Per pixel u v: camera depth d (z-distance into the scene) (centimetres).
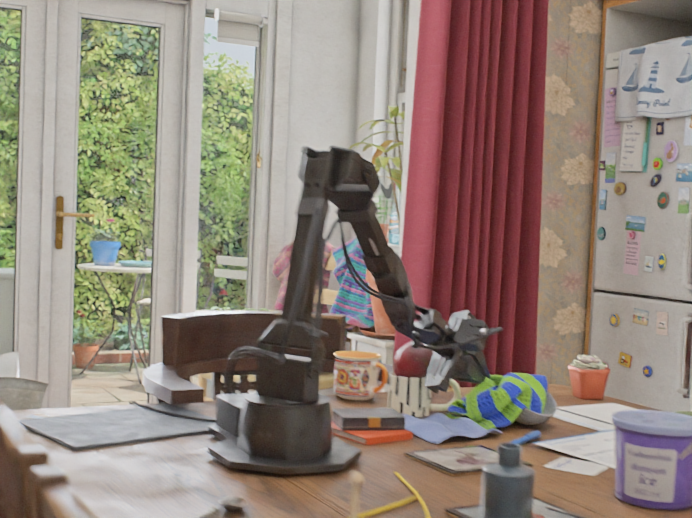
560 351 359.8
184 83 434.8
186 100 435.7
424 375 178.7
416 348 178.5
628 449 128.4
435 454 148.9
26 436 102.1
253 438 139.4
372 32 456.7
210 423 163.9
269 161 451.7
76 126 418.2
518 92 327.7
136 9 426.1
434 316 169.3
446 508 123.7
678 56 323.5
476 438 163.8
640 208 338.1
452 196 317.2
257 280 453.7
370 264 162.3
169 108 435.5
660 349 329.1
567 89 353.6
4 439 102.5
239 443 143.6
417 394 178.4
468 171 319.1
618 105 345.2
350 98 468.4
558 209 355.3
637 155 338.6
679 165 322.6
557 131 352.8
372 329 395.8
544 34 328.8
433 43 312.1
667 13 359.9
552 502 128.4
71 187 418.5
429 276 314.4
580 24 354.4
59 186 416.2
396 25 451.6
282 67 449.7
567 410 189.3
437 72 311.3
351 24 466.1
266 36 448.1
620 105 344.4
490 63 322.6
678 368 316.3
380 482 134.4
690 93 316.0
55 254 417.2
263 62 444.5
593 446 159.5
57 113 413.9
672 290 324.8
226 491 126.7
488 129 323.1
